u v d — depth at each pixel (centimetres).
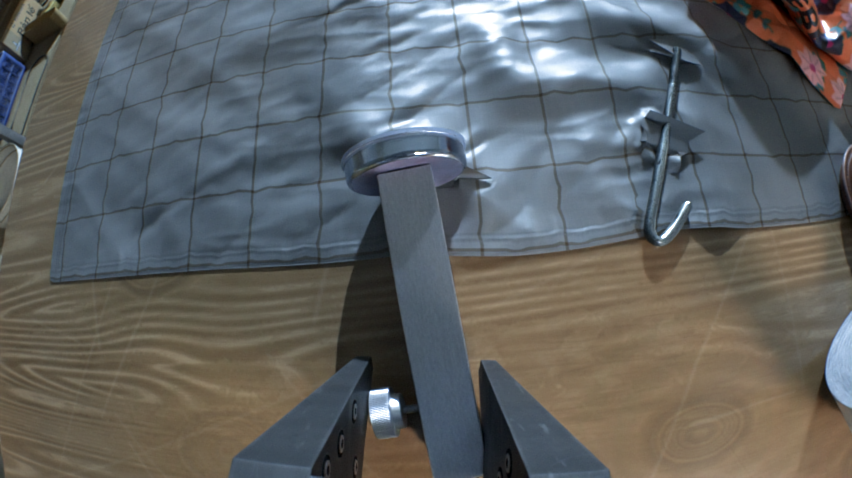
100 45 26.2
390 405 16.3
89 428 19.2
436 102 22.0
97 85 24.9
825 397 16.8
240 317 20.1
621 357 18.5
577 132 21.1
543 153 20.9
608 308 19.1
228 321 20.1
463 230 20.2
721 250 19.3
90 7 27.9
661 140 20.1
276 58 23.6
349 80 22.7
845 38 18.7
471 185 20.3
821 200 19.3
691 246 19.4
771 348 17.9
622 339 18.7
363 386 15.5
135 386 19.6
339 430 11.0
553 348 18.9
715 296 18.8
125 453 18.8
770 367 17.7
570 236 19.9
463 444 15.2
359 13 23.9
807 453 16.3
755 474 16.4
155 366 19.8
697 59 21.6
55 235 22.2
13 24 113.7
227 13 25.0
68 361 20.2
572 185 20.5
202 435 18.9
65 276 21.4
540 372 18.7
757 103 20.9
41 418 19.4
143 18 26.1
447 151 16.3
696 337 18.4
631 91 21.1
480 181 20.6
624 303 19.1
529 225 20.2
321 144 21.7
